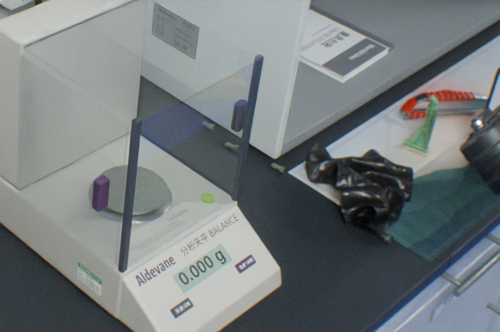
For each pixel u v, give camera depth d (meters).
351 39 1.708
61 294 1.249
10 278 1.265
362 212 1.411
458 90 1.677
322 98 1.579
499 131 1.048
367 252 1.347
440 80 1.698
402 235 1.378
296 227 1.378
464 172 1.499
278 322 1.236
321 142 1.537
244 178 1.455
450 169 1.503
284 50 1.393
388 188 1.406
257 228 1.371
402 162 1.509
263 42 1.416
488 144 1.049
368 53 1.676
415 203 1.434
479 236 1.401
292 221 1.387
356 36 1.717
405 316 1.486
